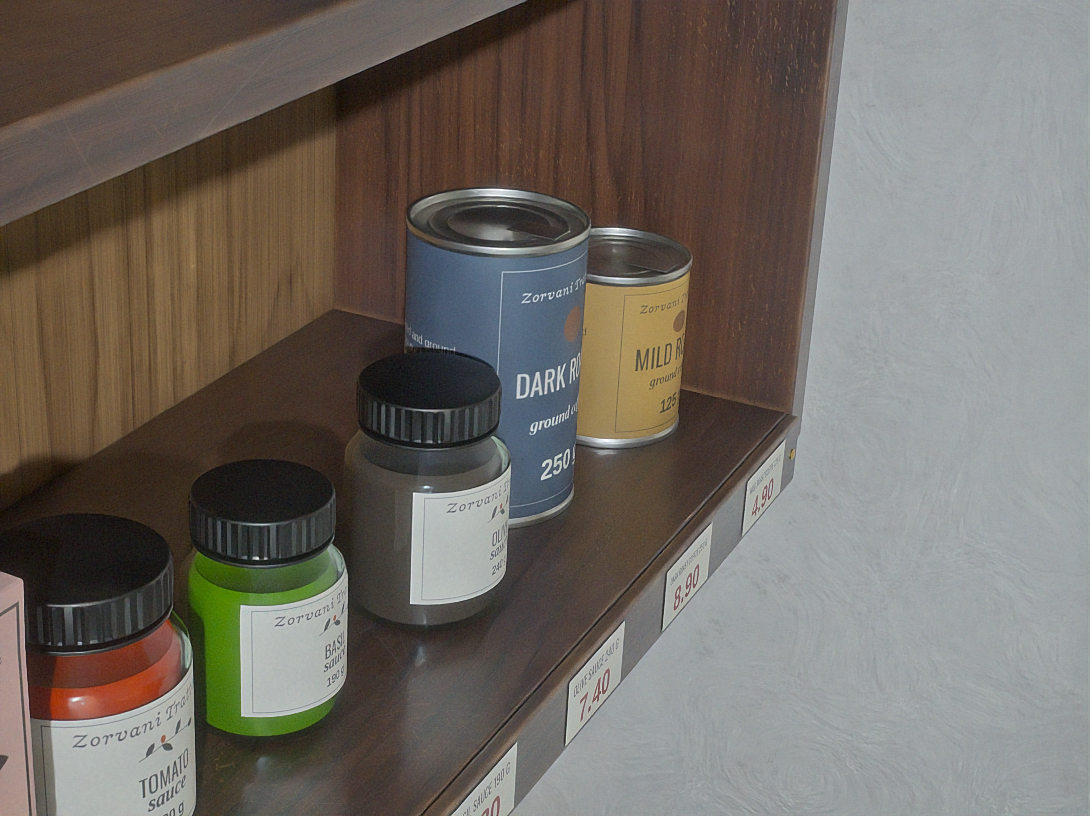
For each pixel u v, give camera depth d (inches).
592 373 38.44
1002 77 45.56
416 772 28.83
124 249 37.19
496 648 32.05
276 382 41.08
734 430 40.08
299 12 20.63
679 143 39.97
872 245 48.36
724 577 53.49
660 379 38.81
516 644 32.19
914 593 51.21
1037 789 51.68
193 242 39.27
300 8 20.79
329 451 38.28
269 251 41.98
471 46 41.20
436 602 31.97
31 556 25.03
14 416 35.24
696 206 40.29
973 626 50.82
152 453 37.81
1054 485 48.53
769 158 39.25
